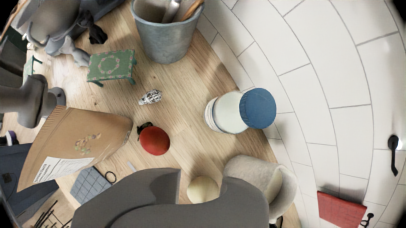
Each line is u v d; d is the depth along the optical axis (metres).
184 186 0.302
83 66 0.244
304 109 0.197
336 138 0.153
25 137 0.619
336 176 0.173
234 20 0.209
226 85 0.339
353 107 0.107
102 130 0.142
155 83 0.295
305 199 0.316
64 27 0.164
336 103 0.132
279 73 0.205
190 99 0.315
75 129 0.092
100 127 0.134
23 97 0.081
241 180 0.103
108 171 0.252
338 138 0.149
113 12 0.263
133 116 0.280
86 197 0.223
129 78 0.237
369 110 0.082
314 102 0.170
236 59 0.283
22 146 0.419
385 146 0.060
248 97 0.157
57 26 0.132
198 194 0.250
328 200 0.180
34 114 0.124
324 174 0.207
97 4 0.217
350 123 0.119
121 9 0.269
